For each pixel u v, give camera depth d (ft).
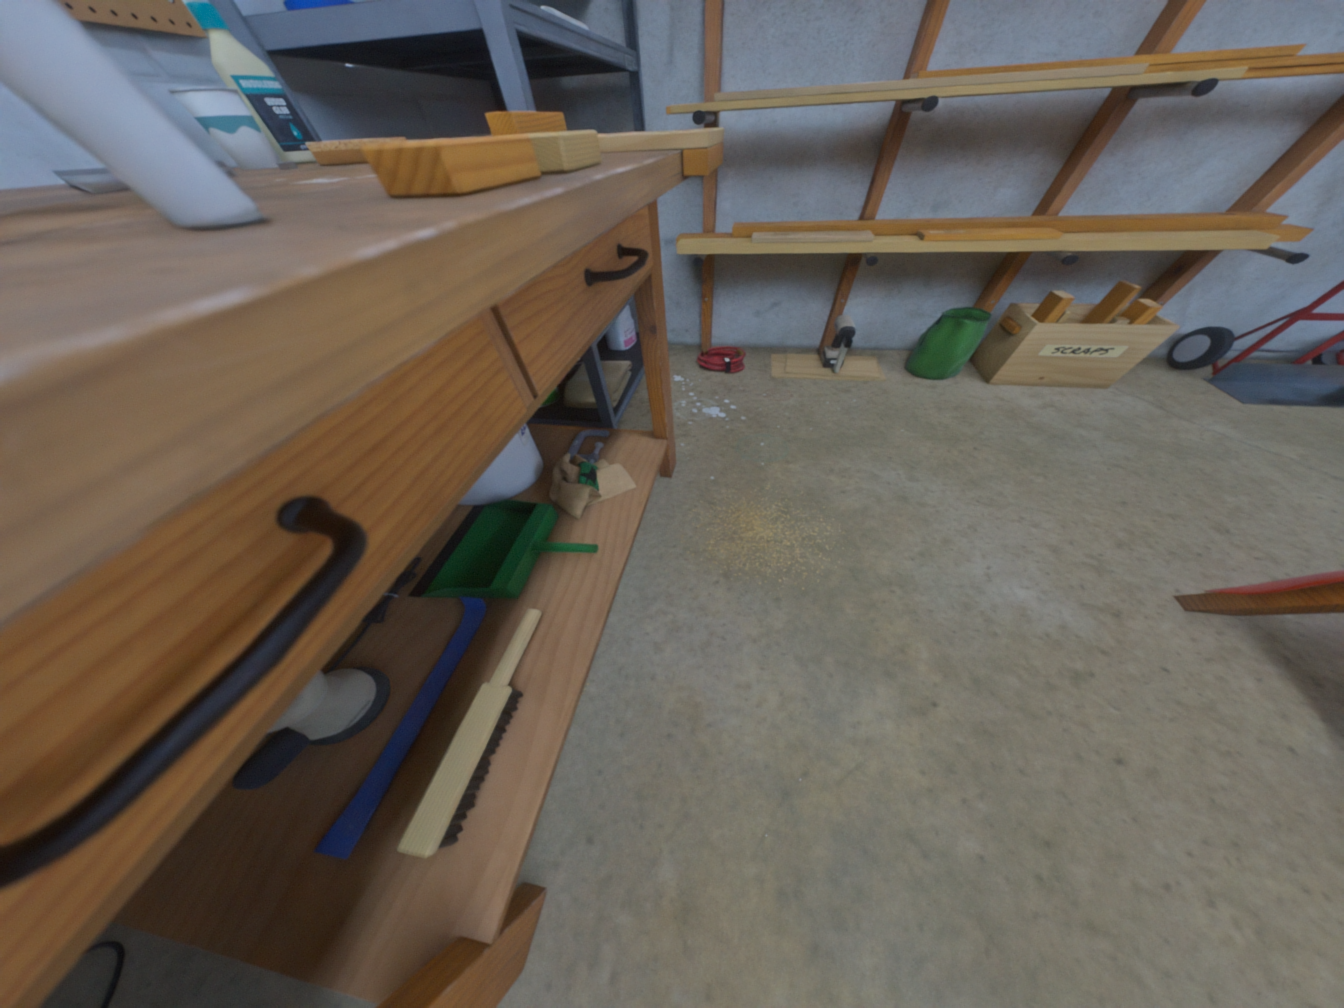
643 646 2.712
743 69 3.677
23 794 0.351
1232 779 2.054
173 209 0.470
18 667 0.340
